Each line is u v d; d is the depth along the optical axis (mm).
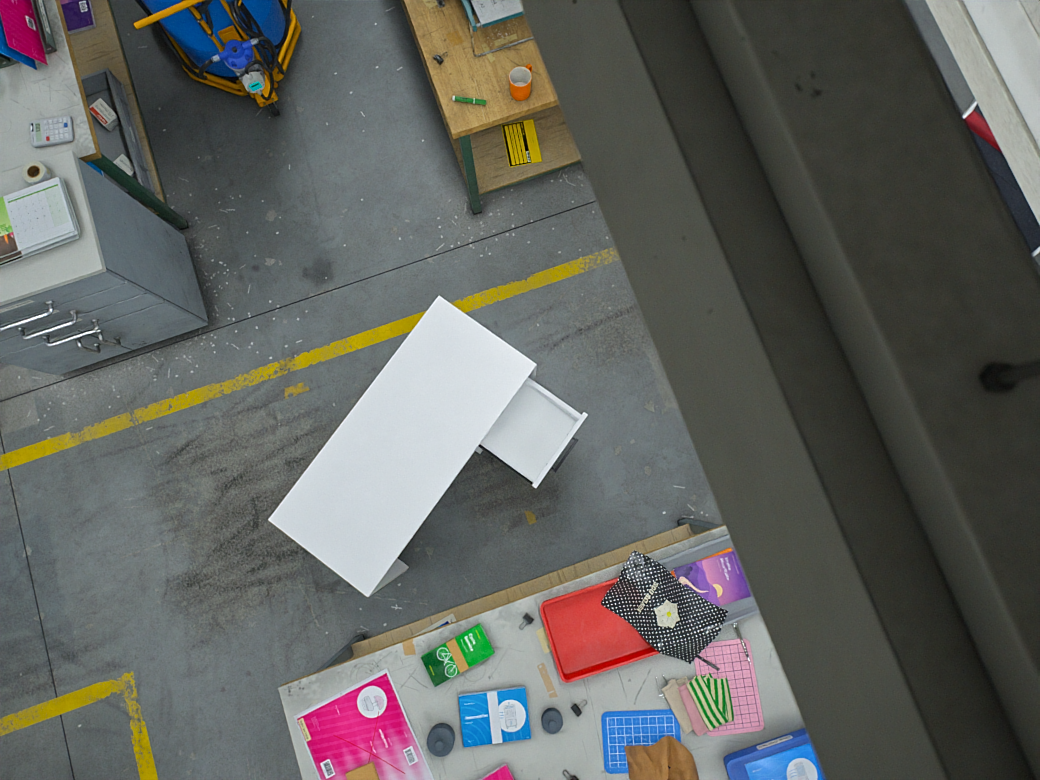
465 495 3136
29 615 3082
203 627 3059
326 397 3225
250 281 3329
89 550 3125
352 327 3280
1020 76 1077
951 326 366
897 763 393
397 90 3487
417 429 2416
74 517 3152
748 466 438
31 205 2418
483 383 2440
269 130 3462
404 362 2458
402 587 3072
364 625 3048
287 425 3206
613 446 3162
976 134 2191
